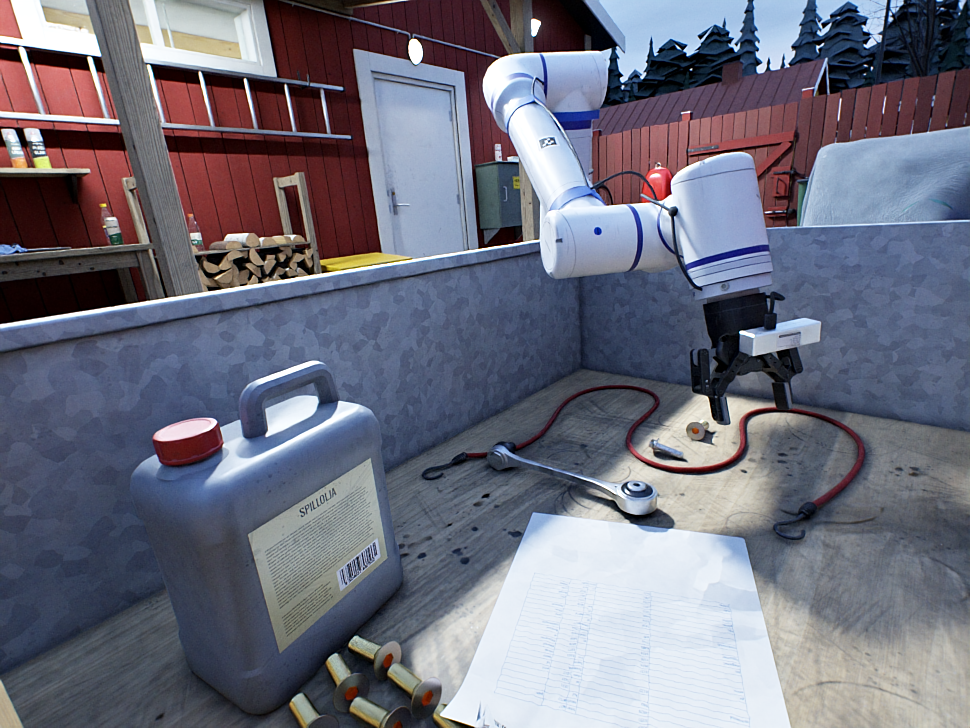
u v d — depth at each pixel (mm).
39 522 473
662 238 692
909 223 745
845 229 797
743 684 399
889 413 827
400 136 4315
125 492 523
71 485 488
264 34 3325
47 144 2620
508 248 927
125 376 509
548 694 404
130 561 536
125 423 515
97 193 2804
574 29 5934
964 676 392
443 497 703
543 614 485
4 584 461
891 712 370
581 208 713
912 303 768
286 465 393
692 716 378
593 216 694
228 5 3170
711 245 604
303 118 3627
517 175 5066
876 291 793
